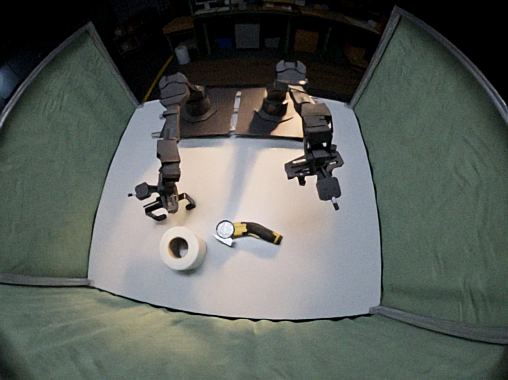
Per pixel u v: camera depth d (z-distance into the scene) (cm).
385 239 67.3
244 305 64.8
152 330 40.3
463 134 24.5
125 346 27.4
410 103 44.2
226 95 87.6
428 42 21.5
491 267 16.6
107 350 23.4
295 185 76.7
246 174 78.3
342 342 39.6
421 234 45.9
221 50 233.0
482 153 18.9
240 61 218.4
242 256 69.5
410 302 46.2
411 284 47.1
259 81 202.0
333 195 36.3
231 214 73.8
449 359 14.9
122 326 36.4
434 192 39.9
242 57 223.0
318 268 67.9
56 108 36.7
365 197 75.2
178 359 28.7
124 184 78.6
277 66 42.9
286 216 73.3
